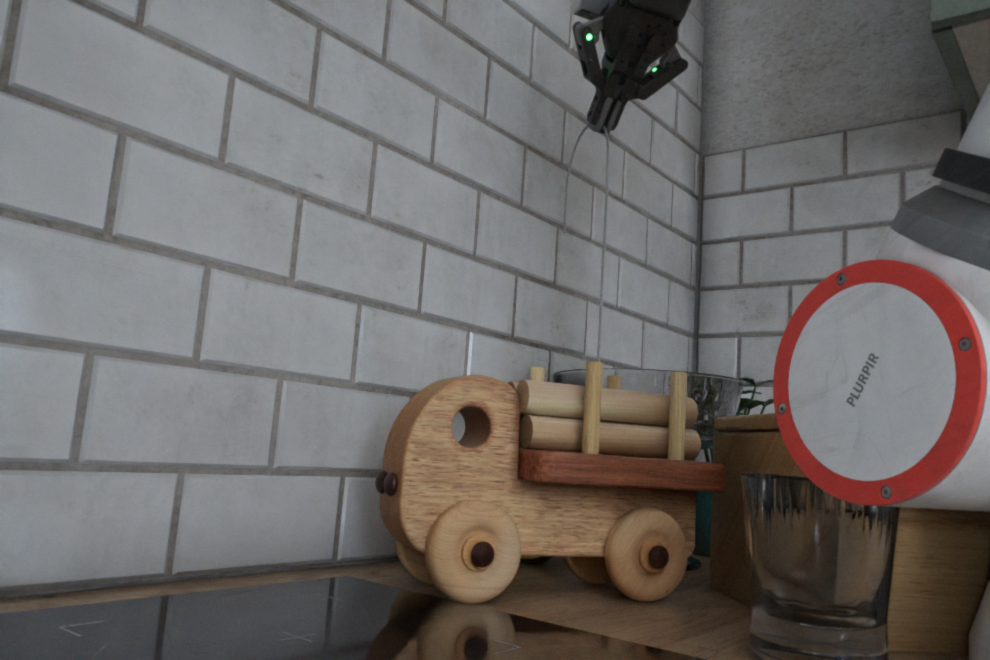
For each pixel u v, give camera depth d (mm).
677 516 644
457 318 802
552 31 960
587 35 767
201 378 577
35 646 365
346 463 681
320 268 667
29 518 484
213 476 583
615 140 1077
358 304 702
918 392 351
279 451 628
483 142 847
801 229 1173
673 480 608
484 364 834
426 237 774
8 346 479
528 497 593
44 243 497
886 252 387
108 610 444
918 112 1105
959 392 334
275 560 621
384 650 400
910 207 378
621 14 768
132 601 470
